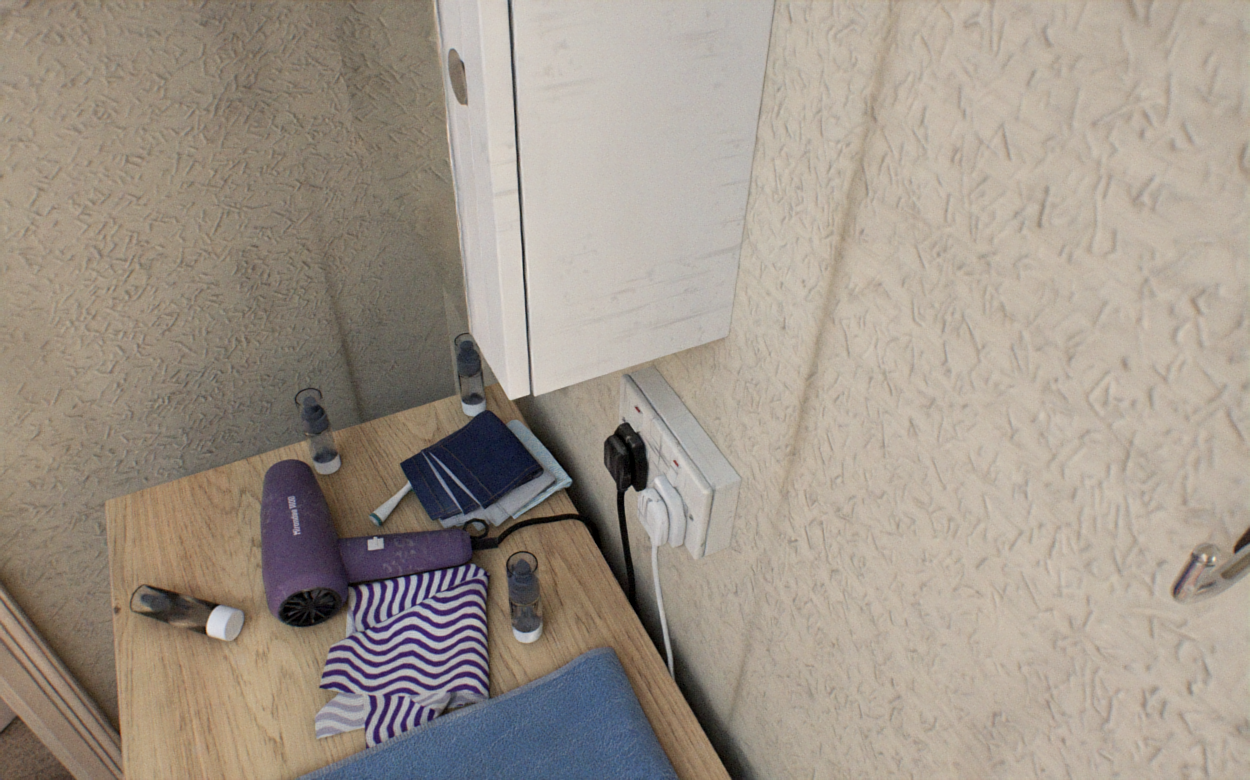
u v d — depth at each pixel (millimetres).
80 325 1089
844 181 465
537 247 507
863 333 488
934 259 420
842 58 439
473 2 410
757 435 636
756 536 685
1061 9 322
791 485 611
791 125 494
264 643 896
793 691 702
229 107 1108
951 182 396
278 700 850
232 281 1230
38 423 1105
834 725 653
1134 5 298
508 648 898
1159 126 301
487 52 421
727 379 655
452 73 471
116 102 1001
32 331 1047
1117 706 393
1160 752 378
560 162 478
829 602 608
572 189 492
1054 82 334
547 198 488
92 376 1132
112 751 1430
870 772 622
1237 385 302
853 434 524
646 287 566
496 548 991
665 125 493
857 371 503
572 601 941
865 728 611
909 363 459
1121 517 362
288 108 1173
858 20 421
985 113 368
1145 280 322
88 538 1240
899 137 418
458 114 491
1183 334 315
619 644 904
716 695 868
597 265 535
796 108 485
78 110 974
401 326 1537
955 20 368
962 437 437
